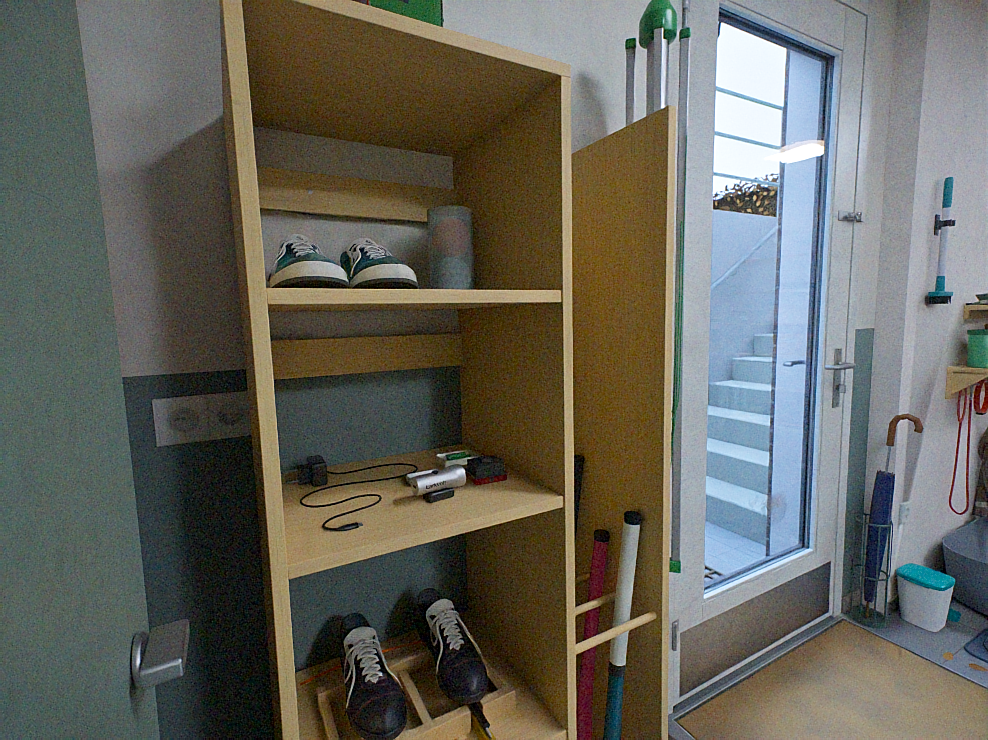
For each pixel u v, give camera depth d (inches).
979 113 79.97
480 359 38.37
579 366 41.07
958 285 82.02
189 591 33.89
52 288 8.21
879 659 69.32
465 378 41.14
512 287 33.23
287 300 21.26
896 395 75.62
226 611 35.13
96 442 9.93
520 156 31.14
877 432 78.21
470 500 29.46
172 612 33.51
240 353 34.15
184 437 32.60
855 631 75.31
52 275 8.26
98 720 8.75
